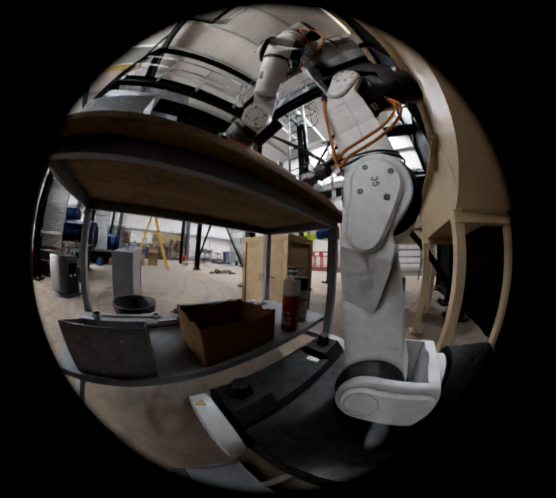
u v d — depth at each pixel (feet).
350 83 0.557
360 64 0.455
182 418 0.715
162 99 5.394
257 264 5.267
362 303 0.680
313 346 1.498
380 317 0.605
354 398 0.450
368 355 0.600
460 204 0.668
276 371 1.139
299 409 0.694
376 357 0.562
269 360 2.335
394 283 0.579
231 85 12.218
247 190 1.121
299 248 5.023
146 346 0.631
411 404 0.201
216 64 5.857
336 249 2.268
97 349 0.332
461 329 1.254
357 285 0.679
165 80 3.691
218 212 2.169
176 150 0.681
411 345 0.657
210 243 42.824
